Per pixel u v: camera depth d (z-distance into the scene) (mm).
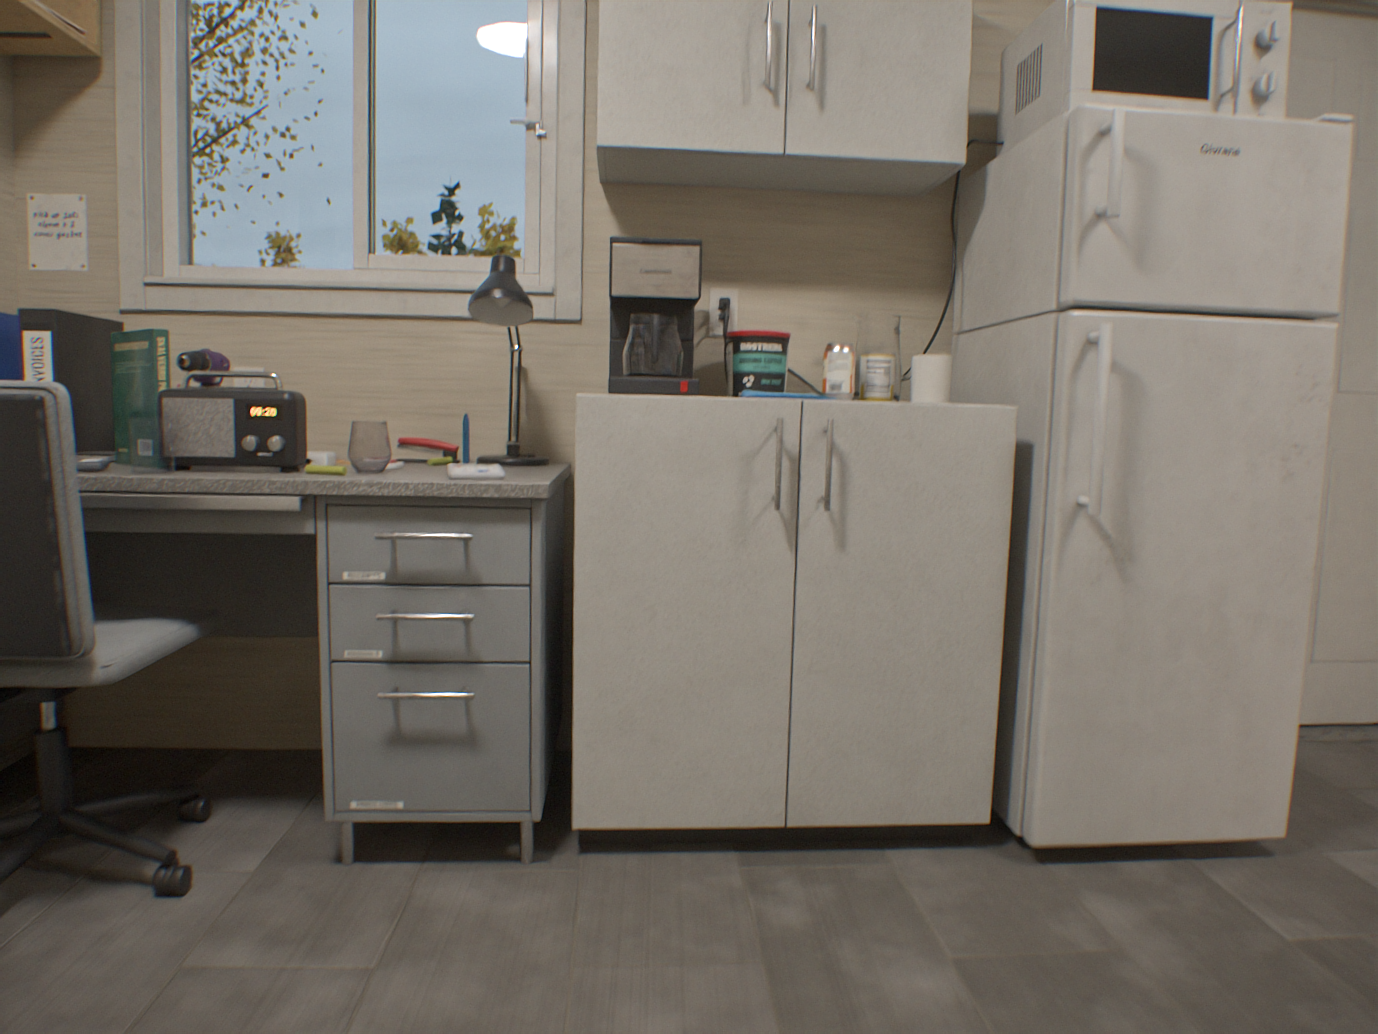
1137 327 1627
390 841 1787
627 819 1733
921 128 1902
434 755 1645
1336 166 1621
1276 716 1735
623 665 1698
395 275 2206
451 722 1641
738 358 2049
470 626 1624
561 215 2143
